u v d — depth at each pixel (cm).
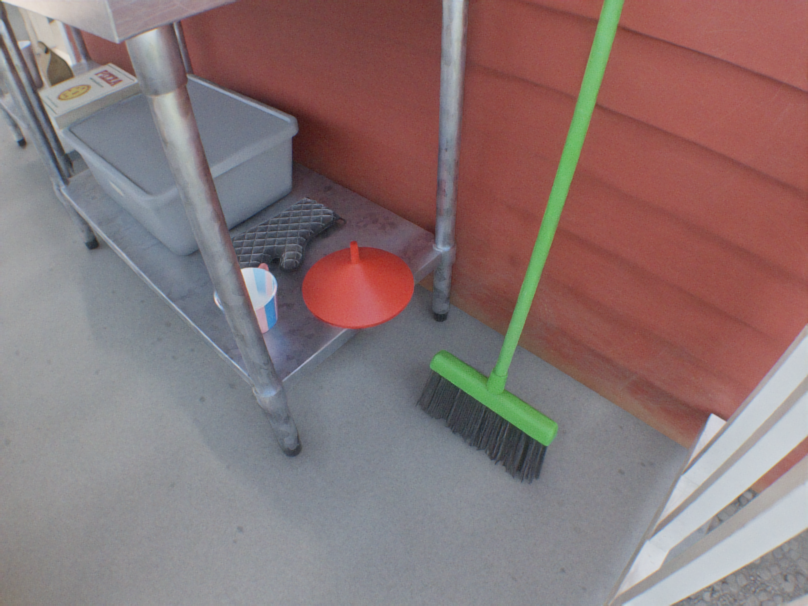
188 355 120.1
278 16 112.3
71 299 133.7
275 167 114.6
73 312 130.3
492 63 82.1
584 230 89.4
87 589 81.9
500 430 94.9
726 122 62.0
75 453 101.4
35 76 182.1
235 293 66.8
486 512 93.6
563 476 98.1
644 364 97.2
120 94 155.2
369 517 93.4
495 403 92.5
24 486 95.3
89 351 120.9
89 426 106.1
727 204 68.4
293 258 103.7
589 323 101.9
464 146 98.2
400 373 116.2
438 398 103.4
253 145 104.3
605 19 53.8
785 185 61.3
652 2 59.6
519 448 93.2
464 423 101.8
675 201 73.9
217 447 103.4
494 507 94.3
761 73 55.0
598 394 111.1
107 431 105.4
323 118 122.3
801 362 55.3
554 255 98.2
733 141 62.6
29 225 158.7
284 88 126.5
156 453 102.1
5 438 103.1
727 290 75.8
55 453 101.1
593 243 90.7
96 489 95.9
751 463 51.5
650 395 101.1
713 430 87.3
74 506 93.1
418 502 95.4
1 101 180.3
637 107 69.7
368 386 113.9
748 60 55.3
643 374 98.5
